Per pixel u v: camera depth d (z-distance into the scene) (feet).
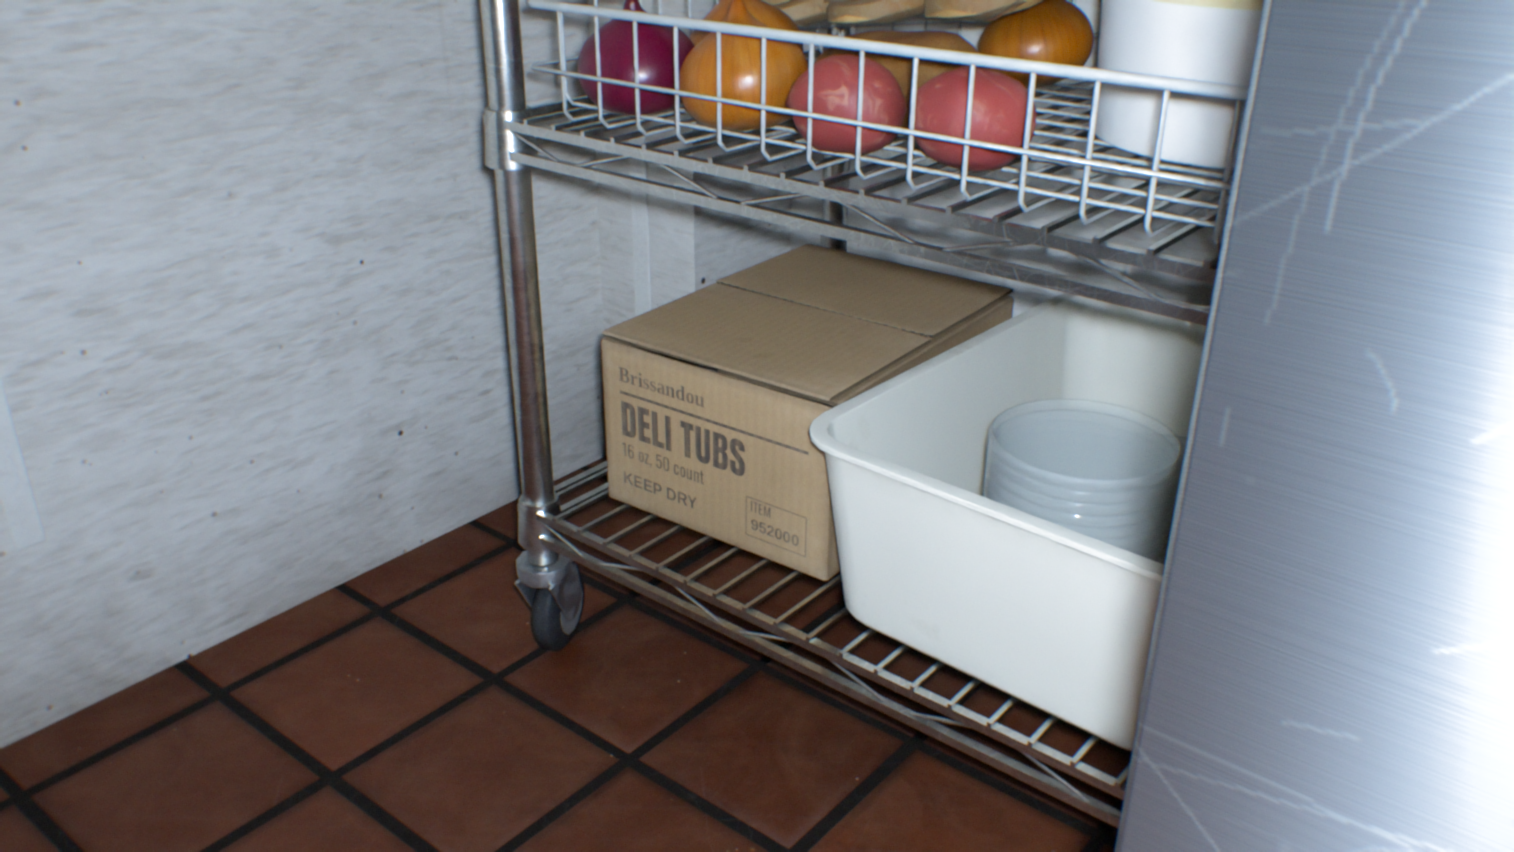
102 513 3.084
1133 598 2.150
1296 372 0.846
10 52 2.639
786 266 3.426
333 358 3.480
